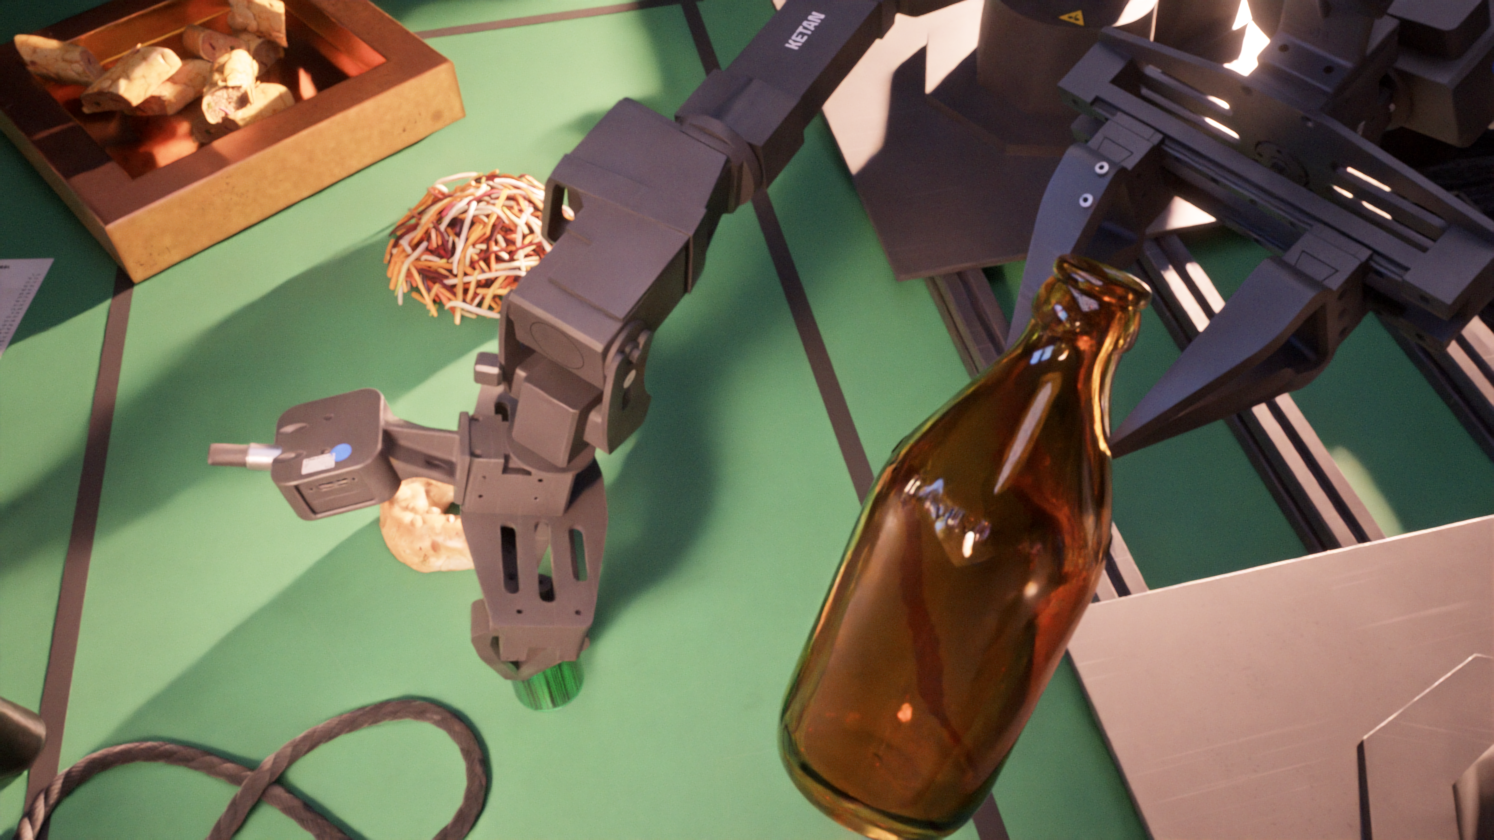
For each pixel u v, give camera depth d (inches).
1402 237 14.94
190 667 26.69
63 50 37.77
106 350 33.08
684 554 28.40
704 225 19.67
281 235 36.05
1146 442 15.36
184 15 41.14
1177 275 32.51
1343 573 26.03
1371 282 14.96
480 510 21.17
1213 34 38.87
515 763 25.10
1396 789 22.52
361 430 19.95
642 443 30.60
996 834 23.94
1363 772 22.89
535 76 41.13
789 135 21.17
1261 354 14.24
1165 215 33.72
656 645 26.85
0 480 30.20
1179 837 22.38
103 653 26.95
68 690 26.36
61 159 34.94
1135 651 24.91
